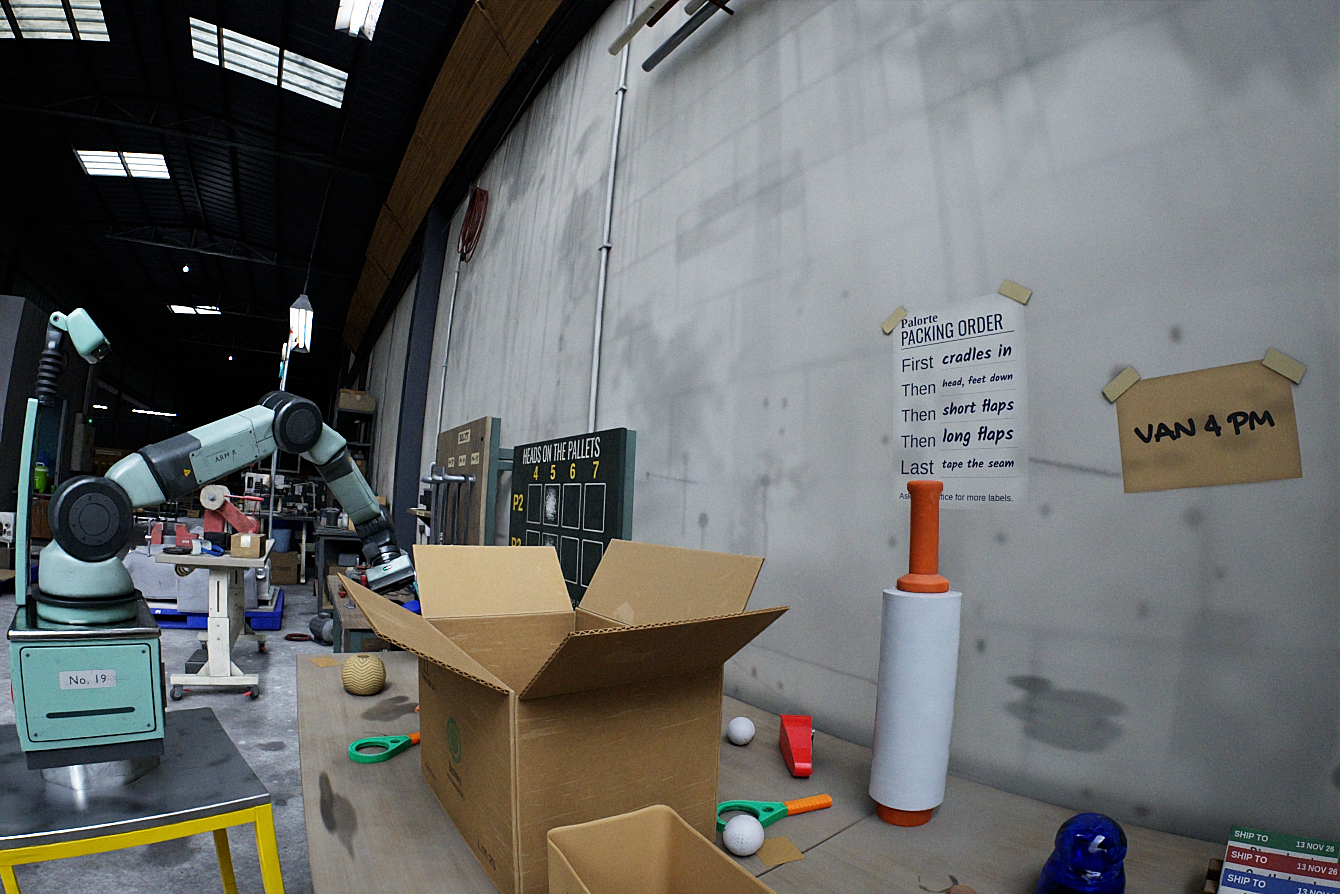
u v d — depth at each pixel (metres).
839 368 0.921
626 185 1.592
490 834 0.431
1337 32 0.330
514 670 0.712
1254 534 0.440
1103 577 0.569
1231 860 0.301
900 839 0.523
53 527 0.484
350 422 5.805
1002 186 0.703
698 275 1.259
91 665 0.484
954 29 0.760
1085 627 0.577
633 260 1.504
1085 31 0.589
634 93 1.634
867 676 0.815
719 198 1.225
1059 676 0.592
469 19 2.303
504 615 0.712
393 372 5.073
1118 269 0.576
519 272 2.272
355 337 7.370
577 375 1.703
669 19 1.519
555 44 2.149
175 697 2.074
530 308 2.106
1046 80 0.642
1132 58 0.541
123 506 0.570
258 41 5.030
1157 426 0.534
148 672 0.547
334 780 0.561
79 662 0.472
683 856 0.364
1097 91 0.585
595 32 2.002
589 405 1.571
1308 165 0.388
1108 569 0.565
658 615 0.657
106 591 0.532
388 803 0.536
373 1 1.507
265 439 0.797
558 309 1.881
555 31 2.159
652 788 0.483
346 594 2.040
